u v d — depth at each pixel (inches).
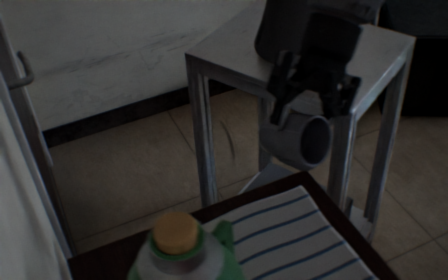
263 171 73.51
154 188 85.94
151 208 82.69
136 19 87.68
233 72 51.03
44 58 84.77
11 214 20.61
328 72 28.39
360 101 46.08
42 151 80.77
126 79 93.76
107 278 33.51
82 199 84.94
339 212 36.59
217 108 101.07
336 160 49.39
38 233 29.01
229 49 53.74
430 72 89.75
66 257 44.98
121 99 95.81
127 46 89.95
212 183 66.16
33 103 88.68
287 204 37.38
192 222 19.24
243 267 33.57
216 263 19.86
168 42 92.93
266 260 33.88
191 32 93.72
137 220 80.97
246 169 88.10
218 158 90.50
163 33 91.44
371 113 97.40
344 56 27.38
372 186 67.19
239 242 35.09
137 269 20.37
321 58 27.99
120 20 86.55
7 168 24.65
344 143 47.42
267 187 38.79
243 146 92.47
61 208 77.97
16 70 78.00
